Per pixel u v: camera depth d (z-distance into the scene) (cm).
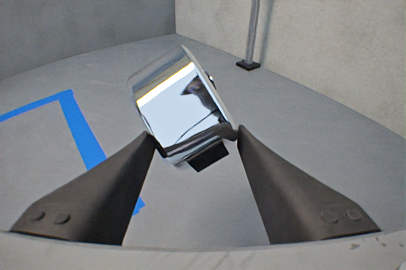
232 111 52.3
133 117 49.3
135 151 10.0
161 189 34.5
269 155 9.5
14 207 29.7
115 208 7.1
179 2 104.7
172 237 28.4
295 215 6.0
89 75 66.8
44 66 74.3
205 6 92.6
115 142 42.6
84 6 81.8
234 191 34.6
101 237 5.8
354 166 39.2
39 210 5.2
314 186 7.0
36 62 80.2
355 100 60.6
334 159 40.6
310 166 39.1
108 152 40.4
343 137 46.0
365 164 39.6
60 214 5.2
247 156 11.8
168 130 11.8
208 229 29.5
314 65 66.7
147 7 99.8
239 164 39.1
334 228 5.1
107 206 6.5
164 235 28.6
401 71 47.0
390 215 30.5
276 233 7.2
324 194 6.5
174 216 30.9
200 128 11.7
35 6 68.9
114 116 49.5
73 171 36.4
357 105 60.7
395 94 50.6
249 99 56.9
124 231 7.9
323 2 56.0
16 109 51.4
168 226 29.7
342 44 57.2
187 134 11.7
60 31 80.7
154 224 29.8
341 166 39.1
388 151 42.7
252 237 28.7
